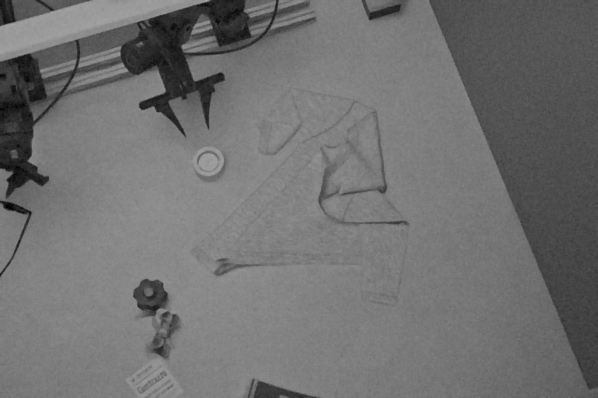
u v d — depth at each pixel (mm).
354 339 2076
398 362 2062
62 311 2095
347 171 2143
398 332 2080
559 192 1880
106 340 2077
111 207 2161
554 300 2086
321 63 2258
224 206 2161
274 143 2195
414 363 2061
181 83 1962
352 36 2277
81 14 1293
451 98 2232
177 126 2124
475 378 2052
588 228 1797
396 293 2102
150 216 2155
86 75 2228
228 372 2057
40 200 2166
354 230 2142
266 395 2008
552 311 2092
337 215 2132
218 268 2099
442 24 2259
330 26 2284
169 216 2154
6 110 1948
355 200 2146
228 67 2255
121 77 2244
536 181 1980
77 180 2179
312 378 2053
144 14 1297
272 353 2068
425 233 2142
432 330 2081
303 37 2277
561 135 1790
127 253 2131
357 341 2075
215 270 2106
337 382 2050
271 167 2186
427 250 2131
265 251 2119
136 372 2056
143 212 2157
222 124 2216
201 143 2203
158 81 2246
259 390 2024
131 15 1293
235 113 2223
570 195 1833
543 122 1854
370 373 2056
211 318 2090
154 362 2062
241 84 2243
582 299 1930
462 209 2157
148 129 2213
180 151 2197
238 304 2098
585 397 1166
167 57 1946
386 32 2280
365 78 2247
